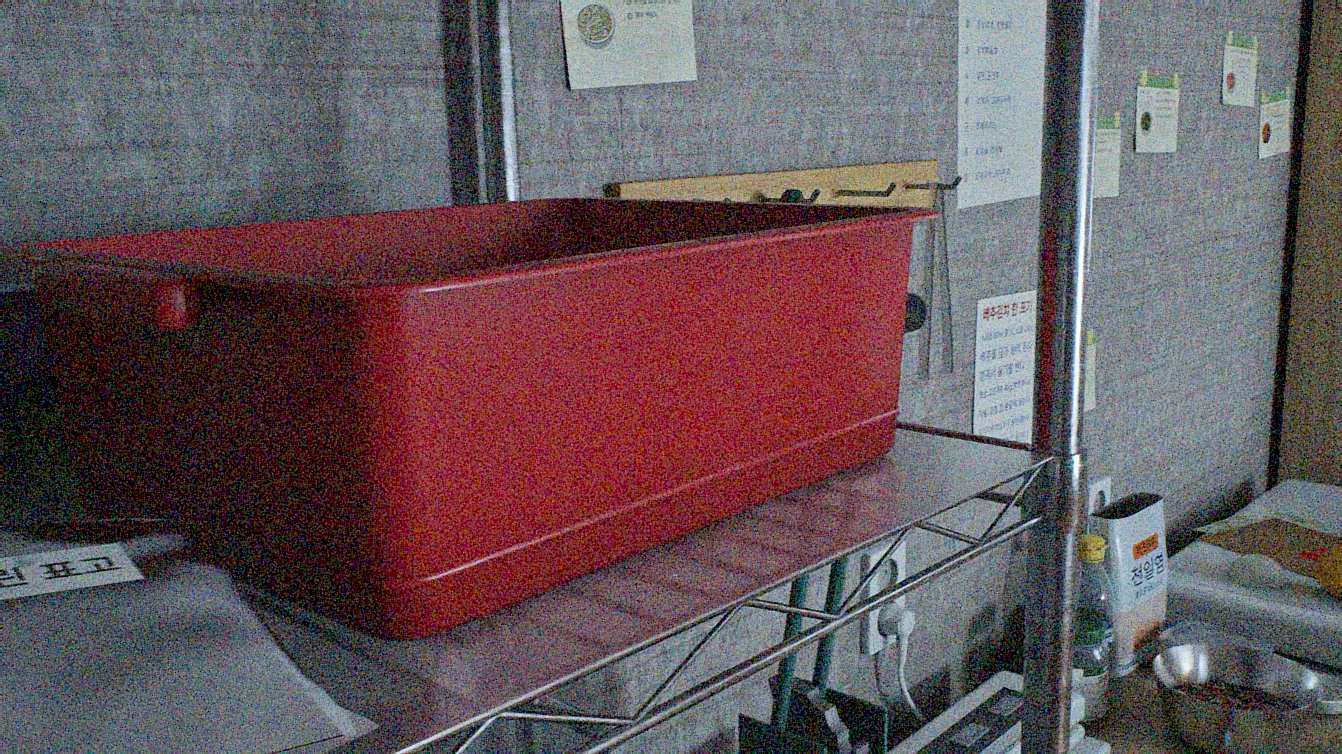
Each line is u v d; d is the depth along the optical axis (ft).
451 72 2.876
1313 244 7.258
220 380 1.407
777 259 1.666
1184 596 5.636
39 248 1.644
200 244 1.903
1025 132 4.901
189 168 2.448
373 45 2.717
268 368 1.331
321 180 2.663
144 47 2.356
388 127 2.770
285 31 2.562
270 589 1.440
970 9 4.494
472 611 1.347
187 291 1.299
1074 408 1.980
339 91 2.670
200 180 2.467
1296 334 7.403
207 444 1.462
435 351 1.249
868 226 1.752
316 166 2.651
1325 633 5.235
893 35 4.162
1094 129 1.904
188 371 1.454
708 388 1.598
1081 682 4.790
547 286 1.352
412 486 1.260
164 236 1.860
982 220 4.740
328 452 1.288
